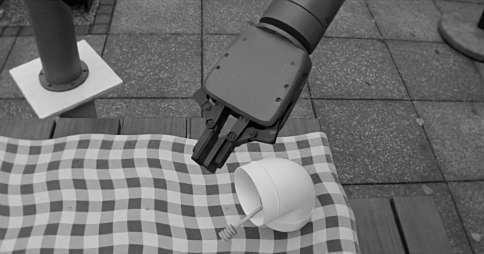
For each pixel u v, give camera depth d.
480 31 2.641
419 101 2.289
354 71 2.414
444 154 2.051
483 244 1.728
